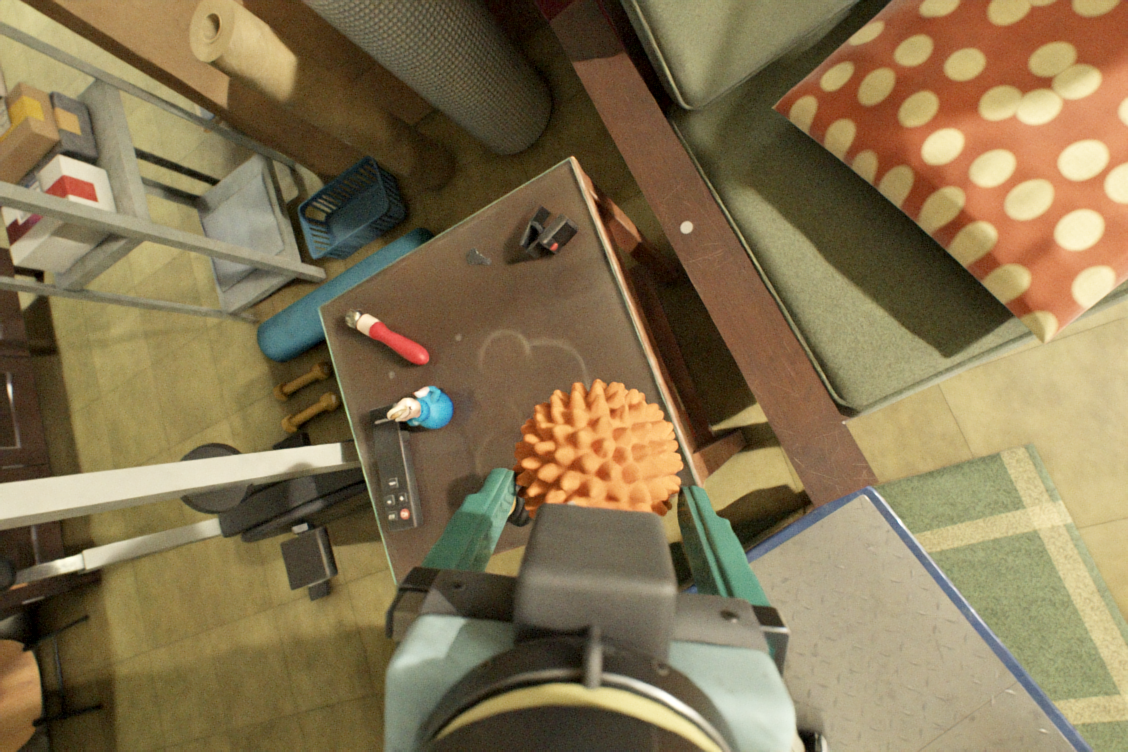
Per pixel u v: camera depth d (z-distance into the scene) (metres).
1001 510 0.950
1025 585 0.934
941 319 0.627
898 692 0.860
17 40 1.077
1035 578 0.930
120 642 1.873
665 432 0.252
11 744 1.749
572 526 0.126
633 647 0.101
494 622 0.123
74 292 1.254
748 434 1.119
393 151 1.234
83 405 2.012
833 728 0.893
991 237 0.539
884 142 0.584
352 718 1.482
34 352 2.145
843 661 0.891
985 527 0.958
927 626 0.849
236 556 1.678
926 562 0.853
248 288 1.559
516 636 0.109
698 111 0.774
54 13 1.049
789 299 0.701
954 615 0.836
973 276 0.618
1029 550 0.934
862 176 0.634
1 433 1.822
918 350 0.633
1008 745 0.807
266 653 1.614
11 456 1.819
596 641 0.094
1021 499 0.940
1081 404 0.918
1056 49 0.515
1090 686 0.900
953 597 0.838
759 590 0.164
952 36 0.551
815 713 0.904
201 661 1.718
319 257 1.466
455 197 1.418
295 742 1.556
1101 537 0.903
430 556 0.169
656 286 1.205
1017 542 0.940
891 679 0.864
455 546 0.175
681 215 0.622
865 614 0.881
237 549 1.678
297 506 1.032
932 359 0.628
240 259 1.347
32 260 1.168
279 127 1.371
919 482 0.998
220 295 1.604
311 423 1.580
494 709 0.089
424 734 0.100
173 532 1.062
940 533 0.983
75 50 2.108
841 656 0.892
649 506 0.236
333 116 1.077
